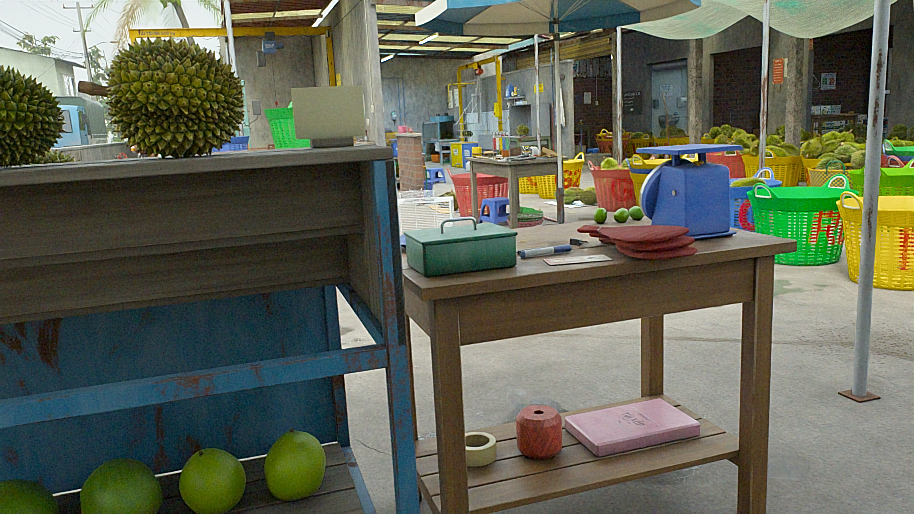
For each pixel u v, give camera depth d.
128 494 1.574
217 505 1.644
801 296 4.061
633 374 3.006
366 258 1.352
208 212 1.237
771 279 1.756
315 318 1.989
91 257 1.204
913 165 6.257
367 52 11.454
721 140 10.247
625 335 3.532
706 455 1.868
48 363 1.796
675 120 18.684
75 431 1.844
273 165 1.030
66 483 1.858
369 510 1.709
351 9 12.303
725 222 1.804
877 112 2.439
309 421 2.035
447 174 14.560
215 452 1.685
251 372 1.071
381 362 1.132
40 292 1.401
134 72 0.999
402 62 18.935
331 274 1.576
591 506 2.018
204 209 1.234
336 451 1.991
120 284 1.444
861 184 5.927
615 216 2.124
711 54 15.832
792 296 4.071
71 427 1.839
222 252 1.496
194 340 1.898
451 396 1.539
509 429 2.089
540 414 1.906
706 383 2.865
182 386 1.043
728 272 1.727
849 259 4.452
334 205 1.303
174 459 1.934
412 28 13.723
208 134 1.058
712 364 3.072
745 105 16.867
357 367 1.121
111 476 1.587
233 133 1.091
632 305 1.657
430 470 1.871
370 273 1.318
